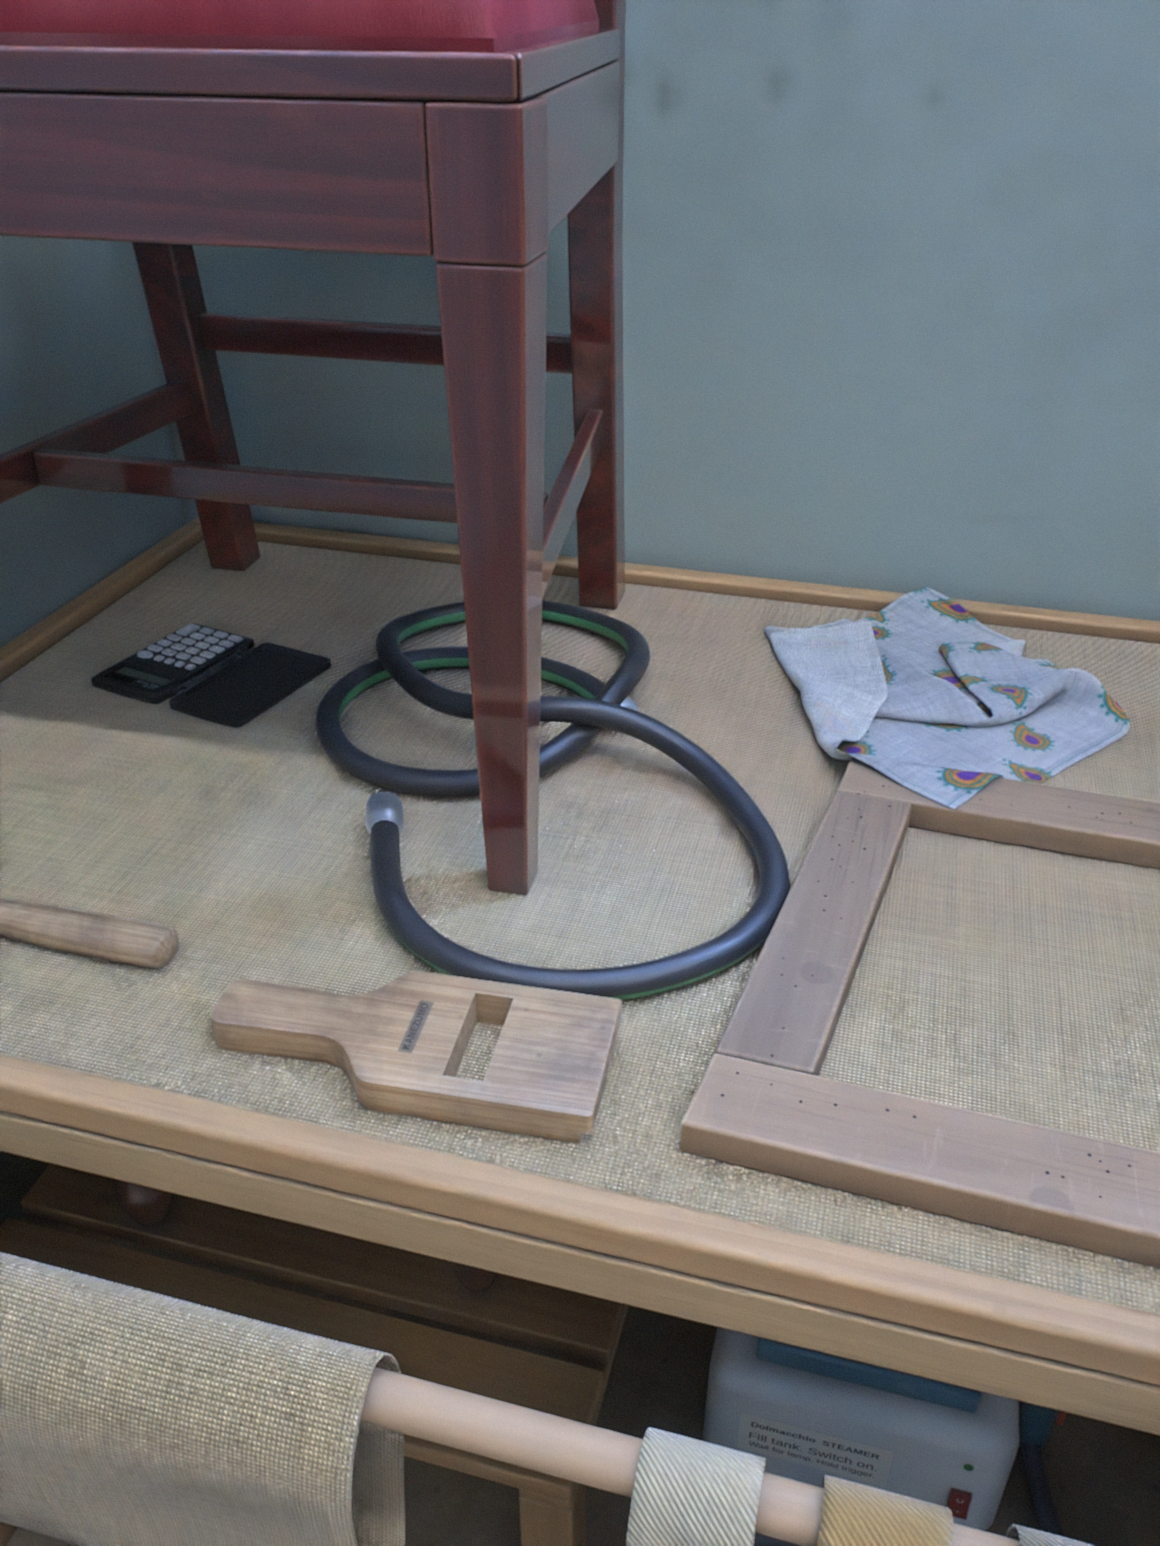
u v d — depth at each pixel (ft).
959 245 3.091
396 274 3.504
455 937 2.298
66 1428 1.848
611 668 3.206
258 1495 1.820
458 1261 1.861
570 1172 1.843
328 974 2.210
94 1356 1.834
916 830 2.595
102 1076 1.961
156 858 2.502
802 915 2.252
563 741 2.742
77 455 2.834
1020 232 3.041
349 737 2.907
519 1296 3.188
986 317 3.159
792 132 3.061
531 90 1.709
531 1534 2.960
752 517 3.594
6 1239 3.327
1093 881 2.449
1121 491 3.288
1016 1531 1.676
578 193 2.210
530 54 1.690
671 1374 3.735
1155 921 2.345
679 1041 2.073
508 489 1.949
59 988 2.177
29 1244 3.314
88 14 1.765
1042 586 3.473
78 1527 2.063
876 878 2.346
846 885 2.327
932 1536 1.597
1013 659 3.169
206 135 1.769
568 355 3.117
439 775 2.659
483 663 2.134
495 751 2.229
